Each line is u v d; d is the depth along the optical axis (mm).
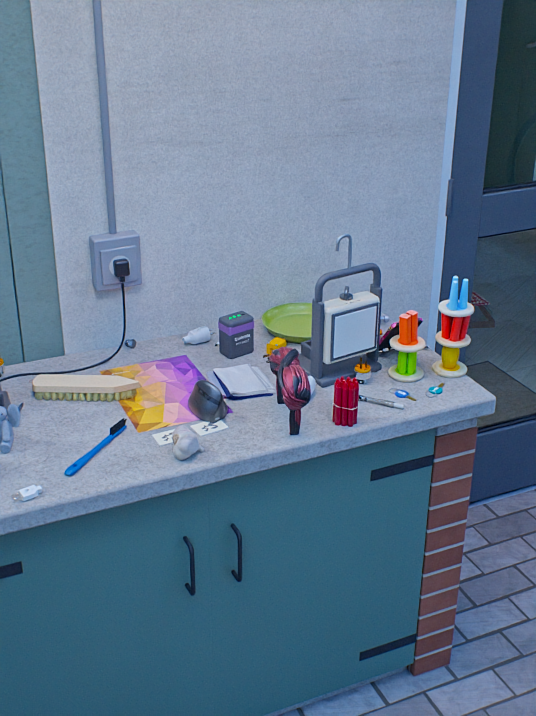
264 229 2411
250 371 2225
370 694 2439
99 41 2041
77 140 2125
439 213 2618
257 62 2223
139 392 2158
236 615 2141
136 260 2248
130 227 2260
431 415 2093
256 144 2307
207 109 2220
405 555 2290
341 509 2141
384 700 2425
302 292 2535
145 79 2132
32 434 2000
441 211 2618
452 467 2230
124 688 2092
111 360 2297
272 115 2293
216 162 2283
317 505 2107
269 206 2390
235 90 2229
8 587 1860
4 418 1944
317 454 2004
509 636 2626
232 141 2278
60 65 2045
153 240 2298
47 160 2116
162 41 2113
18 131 2071
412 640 2426
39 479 1855
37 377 2148
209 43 2158
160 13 2086
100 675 2049
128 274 2227
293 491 2061
